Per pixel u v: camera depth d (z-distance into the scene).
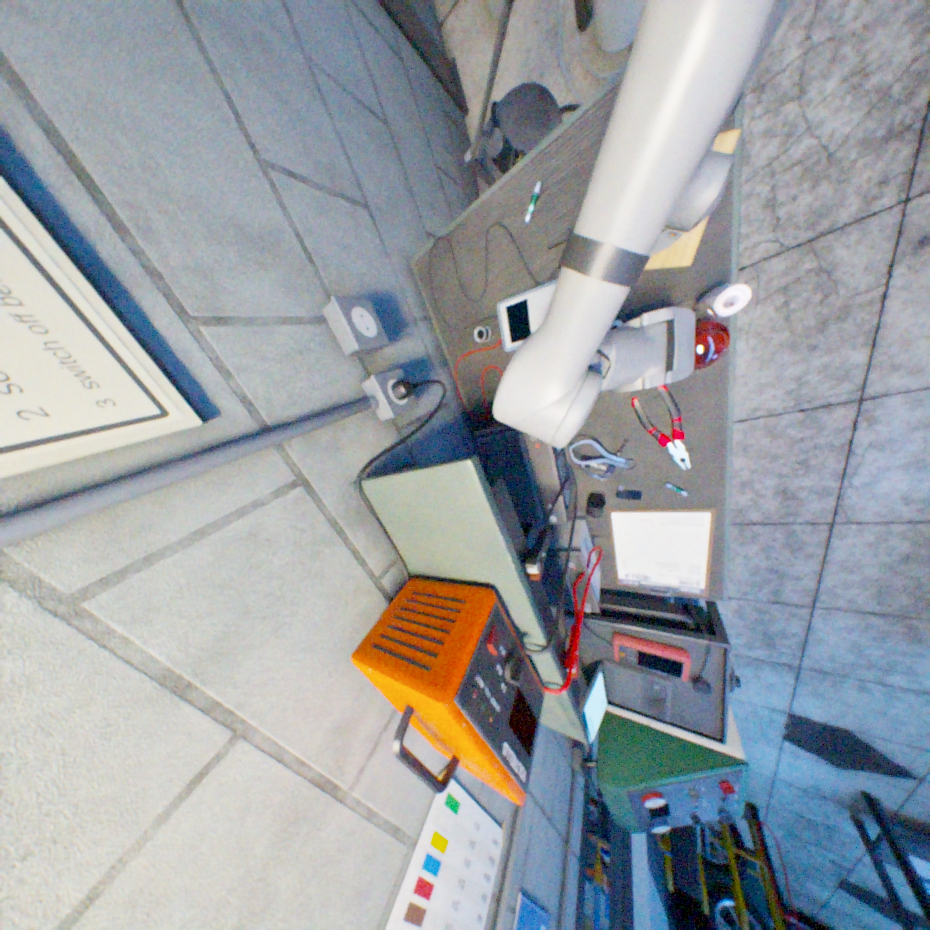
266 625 0.327
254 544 0.326
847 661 1.458
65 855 0.205
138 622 0.246
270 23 0.416
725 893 2.903
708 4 0.071
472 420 0.771
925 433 0.917
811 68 0.686
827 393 0.971
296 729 0.341
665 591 0.778
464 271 0.572
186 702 0.266
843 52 0.659
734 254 0.400
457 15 0.897
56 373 0.218
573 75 0.855
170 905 0.244
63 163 0.240
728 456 0.537
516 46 0.876
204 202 0.322
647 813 1.056
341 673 0.397
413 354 0.615
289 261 0.400
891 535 1.098
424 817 0.495
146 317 0.272
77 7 0.257
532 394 0.182
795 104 0.720
